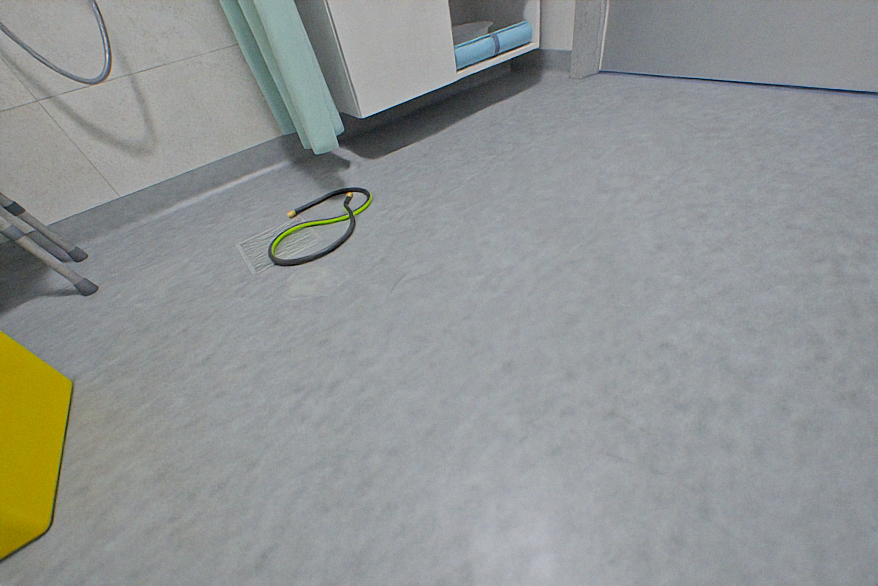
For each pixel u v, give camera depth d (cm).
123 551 48.3
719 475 42.7
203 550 46.7
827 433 43.9
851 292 57.4
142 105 112.6
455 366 60.4
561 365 57.0
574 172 100.0
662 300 62.8
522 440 49.7
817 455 42.4
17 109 98.6
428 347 64.4
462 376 58.8
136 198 122.8
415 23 111.4
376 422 55.5
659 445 46.2
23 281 110.8
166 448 58.7
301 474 51.7
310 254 90.2
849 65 102.4
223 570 44.6
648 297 63.8
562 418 50.9
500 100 155.5
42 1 92.5
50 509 53.4
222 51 117.4
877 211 69.1
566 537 41.0
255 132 133.9
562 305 66.0
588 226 81.4
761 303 58.8
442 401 56.1
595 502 42.9
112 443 61.3
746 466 42.9
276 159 142.3
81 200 115.1
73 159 109.6
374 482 49.1
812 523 38.1
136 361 75.3
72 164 110.0
